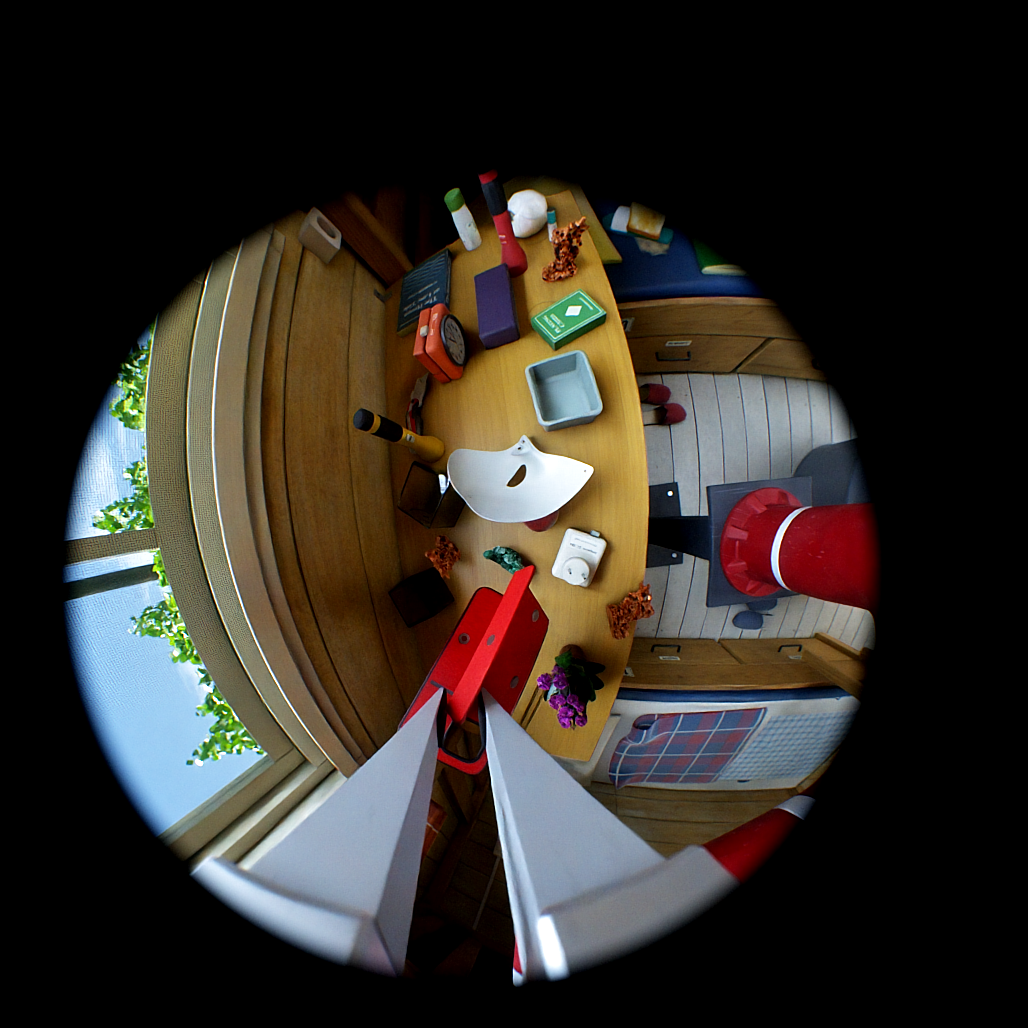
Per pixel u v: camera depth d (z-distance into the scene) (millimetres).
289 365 163
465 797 626
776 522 137
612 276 241
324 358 203
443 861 494
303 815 154
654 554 759
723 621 652
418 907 264
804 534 95
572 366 184
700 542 334
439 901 344
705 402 466
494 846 582
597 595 274
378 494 363
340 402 253
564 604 300
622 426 197
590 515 250
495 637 96
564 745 374
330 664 274
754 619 531
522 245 132
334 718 246
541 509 226
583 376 183
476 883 425
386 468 374
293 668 190
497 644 90
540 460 230
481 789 821
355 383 268
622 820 565
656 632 841
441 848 523
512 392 241
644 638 839
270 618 171
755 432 390
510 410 252
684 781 513
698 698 475
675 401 530
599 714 317
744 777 371
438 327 176
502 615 104
